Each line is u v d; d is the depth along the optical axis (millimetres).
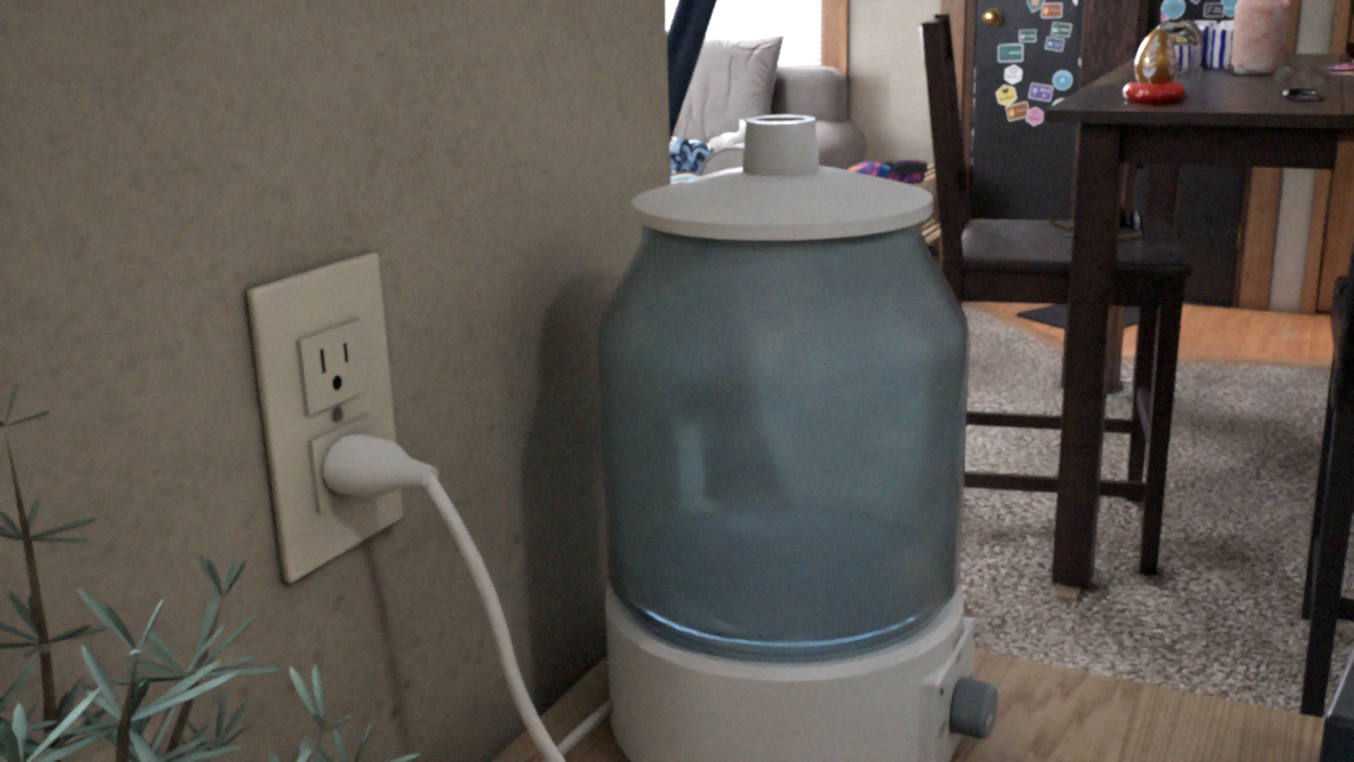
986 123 4733
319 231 502
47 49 389
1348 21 4146
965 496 3016
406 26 534
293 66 480
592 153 676
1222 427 3404
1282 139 2197
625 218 715
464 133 577
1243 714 661
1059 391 3721
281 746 514
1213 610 2463
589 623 729
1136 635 2381
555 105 640
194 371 454
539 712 690
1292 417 3461
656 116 734
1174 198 3410
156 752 303
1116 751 633
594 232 687
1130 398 3645
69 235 403
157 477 444
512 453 640
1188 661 2289
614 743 652
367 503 537
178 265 442
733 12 5065
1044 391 3725
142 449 437
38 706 412
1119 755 630
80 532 419
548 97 634
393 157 536
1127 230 2732
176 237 440
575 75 653
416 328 562
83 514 419
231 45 452
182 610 461
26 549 325
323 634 529
